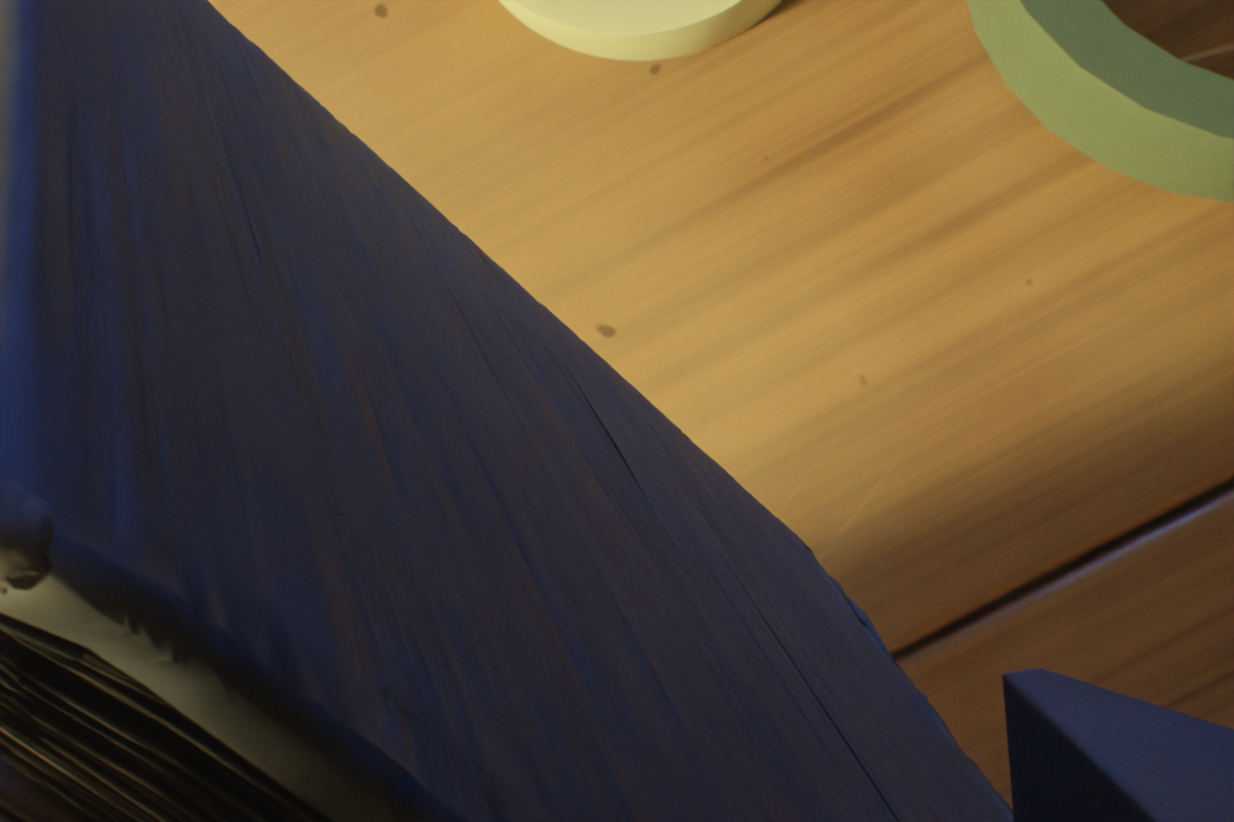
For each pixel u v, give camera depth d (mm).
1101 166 362
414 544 87
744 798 97
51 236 82
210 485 71
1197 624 356
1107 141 344
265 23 377
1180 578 357
